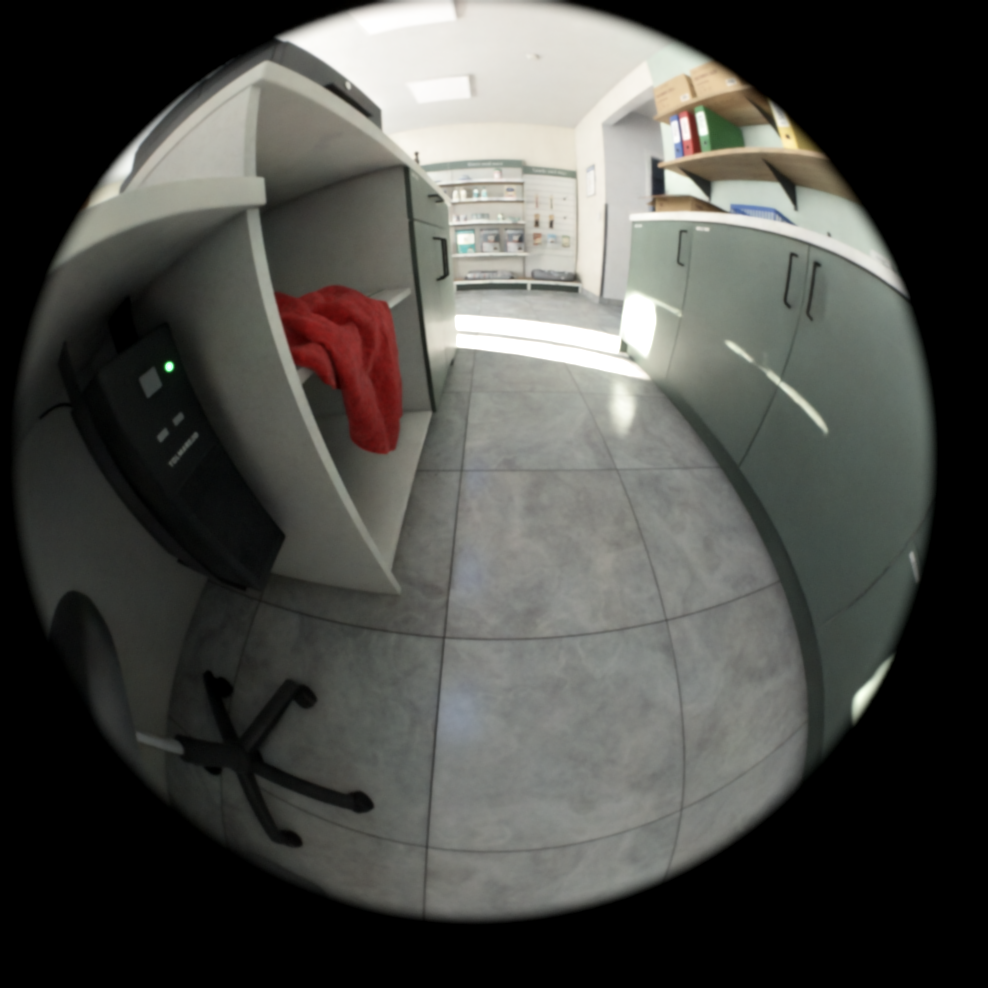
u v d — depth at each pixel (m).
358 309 0.410
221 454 0.249
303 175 0.342
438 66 0.694
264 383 0.254
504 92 1.207
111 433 0.115
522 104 1.456
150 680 0.216
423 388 0.911
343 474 0.750
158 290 0.154
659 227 0.866
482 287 3.461
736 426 0.685
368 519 0.633
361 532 0.430
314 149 0.240
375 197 0.513
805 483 0.386
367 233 0.583
